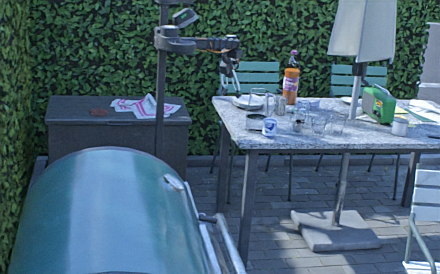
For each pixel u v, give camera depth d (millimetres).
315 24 4353
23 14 3656
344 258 3350
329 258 3341
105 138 3661
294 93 3499
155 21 4125
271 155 4618
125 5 4046
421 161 4822
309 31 4358
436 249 3512
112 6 4031
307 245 3464
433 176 2437
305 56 4429
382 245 3519
